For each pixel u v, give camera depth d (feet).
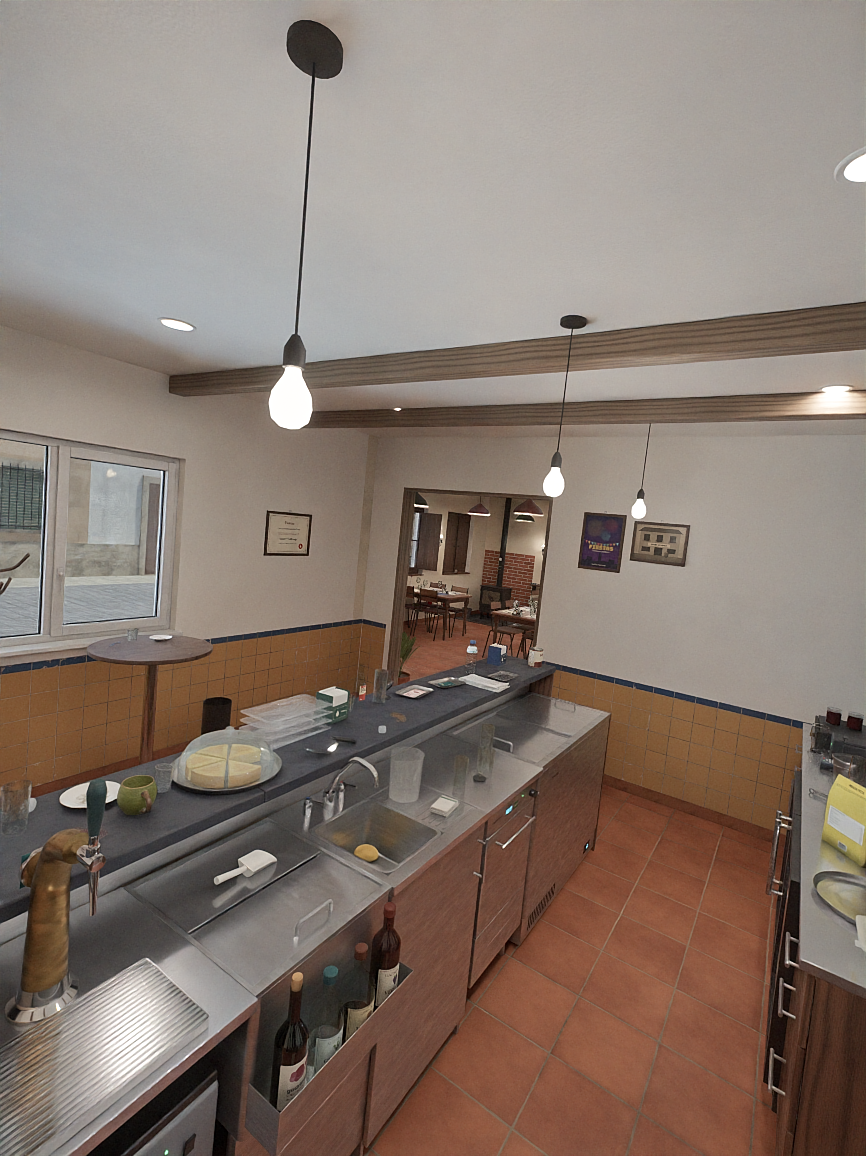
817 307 6.105
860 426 11.139
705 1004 8.104
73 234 6.203
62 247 6.570
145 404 12.388
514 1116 6.306
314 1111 4.243
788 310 6.262
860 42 3.036
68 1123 3.094
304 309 7.684
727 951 9.207
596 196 4.527
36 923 3.726
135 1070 3.391
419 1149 5.891
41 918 3.727
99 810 3.464
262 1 3.129
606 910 9.869
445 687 9.626
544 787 8.639
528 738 9.691
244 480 14.746
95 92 3.979
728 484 13.196
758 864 11.866
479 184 4.520
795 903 6.420
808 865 6.529
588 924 9.466
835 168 3.980
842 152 3.825
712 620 13.419
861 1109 4.804
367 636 19.330
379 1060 5.587
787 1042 6.091
